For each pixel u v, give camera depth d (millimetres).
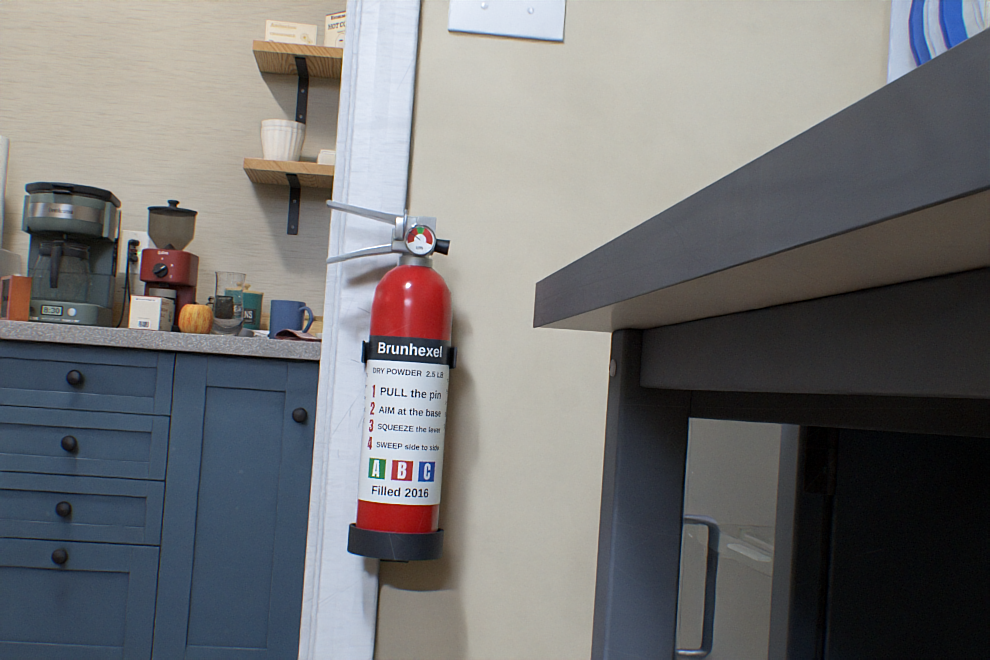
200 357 2895
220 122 3490
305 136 3511
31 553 2844
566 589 1276
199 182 3478
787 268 356
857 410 729
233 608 2889
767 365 487
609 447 730
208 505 2893
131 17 3478
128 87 3470
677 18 1309
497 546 1271
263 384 2907
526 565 1273
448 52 1285
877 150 259
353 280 1257
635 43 1304
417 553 1162
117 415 2873
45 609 2850
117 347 2898
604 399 1287
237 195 3487
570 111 1295
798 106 1318
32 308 2995
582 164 1294
